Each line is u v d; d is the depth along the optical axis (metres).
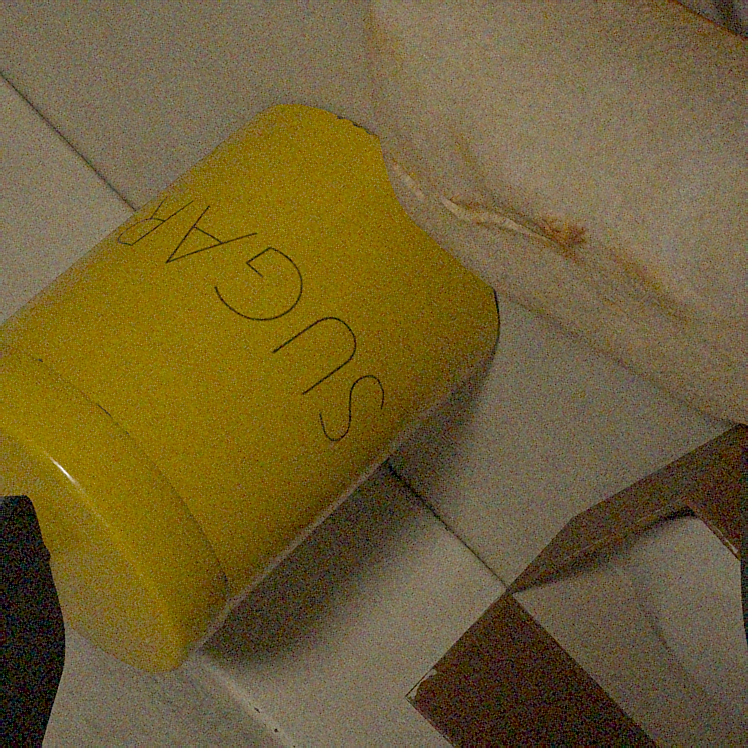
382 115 0.380
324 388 0.432
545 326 0.463
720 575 0.447
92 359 0.413
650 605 0.482
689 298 0.336
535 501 0.527
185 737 0.560
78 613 0.456
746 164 0.322
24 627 0.177
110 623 0.442
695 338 0.346
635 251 0.333
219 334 0.421
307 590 0.551
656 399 0.451
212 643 0.536
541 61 0.342
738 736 0.513
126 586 0.414
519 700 0.493
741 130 0.325
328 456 0.437
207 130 0.514
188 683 0.566
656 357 0.361
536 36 0.345
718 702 0.486
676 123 0.330
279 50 0.462
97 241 0.568
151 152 0.545
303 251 0.435
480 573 0.571
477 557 0.574
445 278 0.452
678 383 0.367
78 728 0.551
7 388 0.408
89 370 0.412
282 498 0.430
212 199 0.444
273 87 0.475
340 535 0.560
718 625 0.458
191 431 0.412
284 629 0.545
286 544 0.442
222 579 0.423
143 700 0.560
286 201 0.442
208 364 0.418
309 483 0.436
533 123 0.338
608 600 0.512
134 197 0.573
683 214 0.327
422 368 0.454
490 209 0.362
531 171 0.337
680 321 0.343
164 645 0.426
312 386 0.429
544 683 0.497
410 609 0.559
